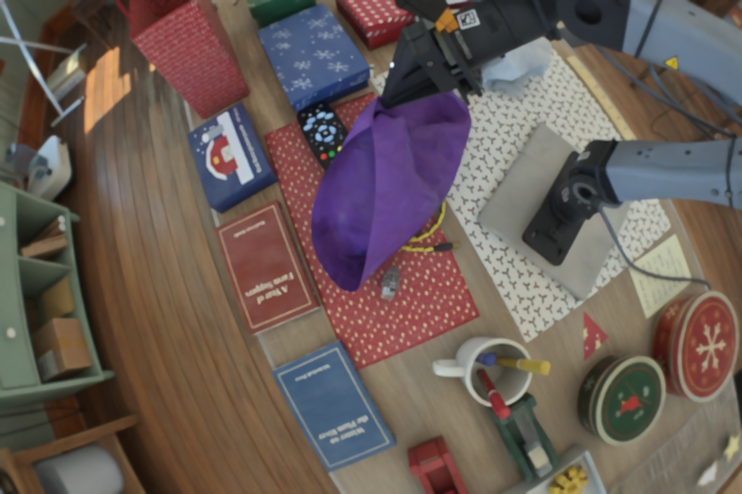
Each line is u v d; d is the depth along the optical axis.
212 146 0.475
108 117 1.379
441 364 0.419
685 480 0.380
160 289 1.190
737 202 0.198
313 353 0.430
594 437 0.417
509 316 0.462
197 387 1.109
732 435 0.376
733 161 0.191
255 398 1.108
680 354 0.371
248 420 1.087
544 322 0.459
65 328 0.938
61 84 1.353
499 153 0.516
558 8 0.216
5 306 0.639
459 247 0.483
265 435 1.076
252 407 1.099
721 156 0.205
